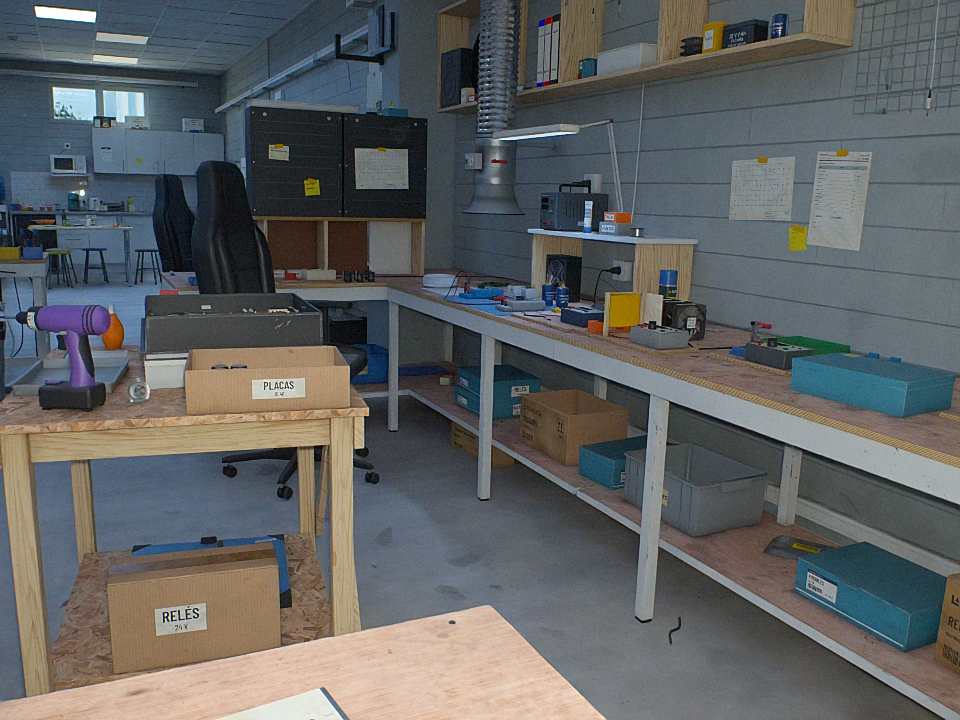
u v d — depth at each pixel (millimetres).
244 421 1581
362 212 4418
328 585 2616
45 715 619
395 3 4841
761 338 2806
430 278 4034
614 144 3424
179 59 11241
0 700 1954
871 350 2502
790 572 2296
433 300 3682
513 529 3112
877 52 2412
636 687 2109
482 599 2557
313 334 1860
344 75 7057
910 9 2298
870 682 2151
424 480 3623
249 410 1590
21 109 11648
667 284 2996
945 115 2235
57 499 3253
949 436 1637
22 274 4773
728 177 3007
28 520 1517
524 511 3296
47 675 1582
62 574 2619
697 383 2133
